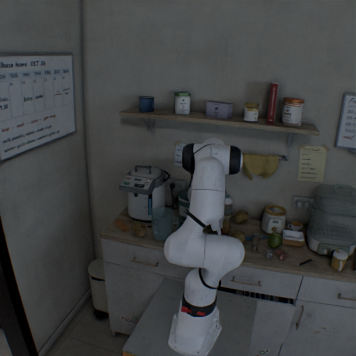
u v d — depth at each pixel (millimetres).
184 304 1022
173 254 935
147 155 1932
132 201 1753
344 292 1372
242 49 1564
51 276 1810
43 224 1688
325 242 1494
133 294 1742
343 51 1426
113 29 1708
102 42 1754
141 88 1791
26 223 1544
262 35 1511
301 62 1505
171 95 1758
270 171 1654
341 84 1485
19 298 1516
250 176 1745
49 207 1727
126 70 1776
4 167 1348
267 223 1688
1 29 1190
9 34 1238
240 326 1083
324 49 1450
